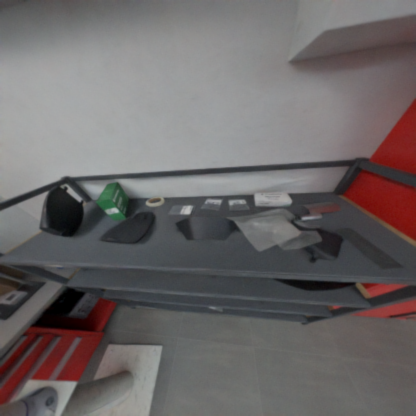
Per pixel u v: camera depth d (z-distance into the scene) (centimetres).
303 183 78.6
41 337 80.2
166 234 61.2
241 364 102.4
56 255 56.7
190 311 122.9
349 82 48.0
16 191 105.1
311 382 92.7
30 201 112.7
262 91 51.6
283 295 66.0
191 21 41.5
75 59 49.7
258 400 88.8
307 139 62.0
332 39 33.5
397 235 49.1
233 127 61.1
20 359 72.1
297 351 105.3
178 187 88.6
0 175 94.4
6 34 46.7
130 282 79.0
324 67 45.9
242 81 50.1
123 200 82.0
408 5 26.5
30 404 51.5
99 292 103.4
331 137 60.7
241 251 49.7
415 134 49.6
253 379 96.1
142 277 80.9
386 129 56.8
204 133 63.9
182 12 40.5
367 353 101.1
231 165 74.4
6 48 49.2
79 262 52.4
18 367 73.1
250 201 78.0
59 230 57.3
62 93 57.4
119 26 43.4
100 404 73.9
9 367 69.9
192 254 50.6
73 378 98.0
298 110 54.8
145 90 54.4
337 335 110.6
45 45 47.8
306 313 84.7
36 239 67.1
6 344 65.7
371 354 100.6
